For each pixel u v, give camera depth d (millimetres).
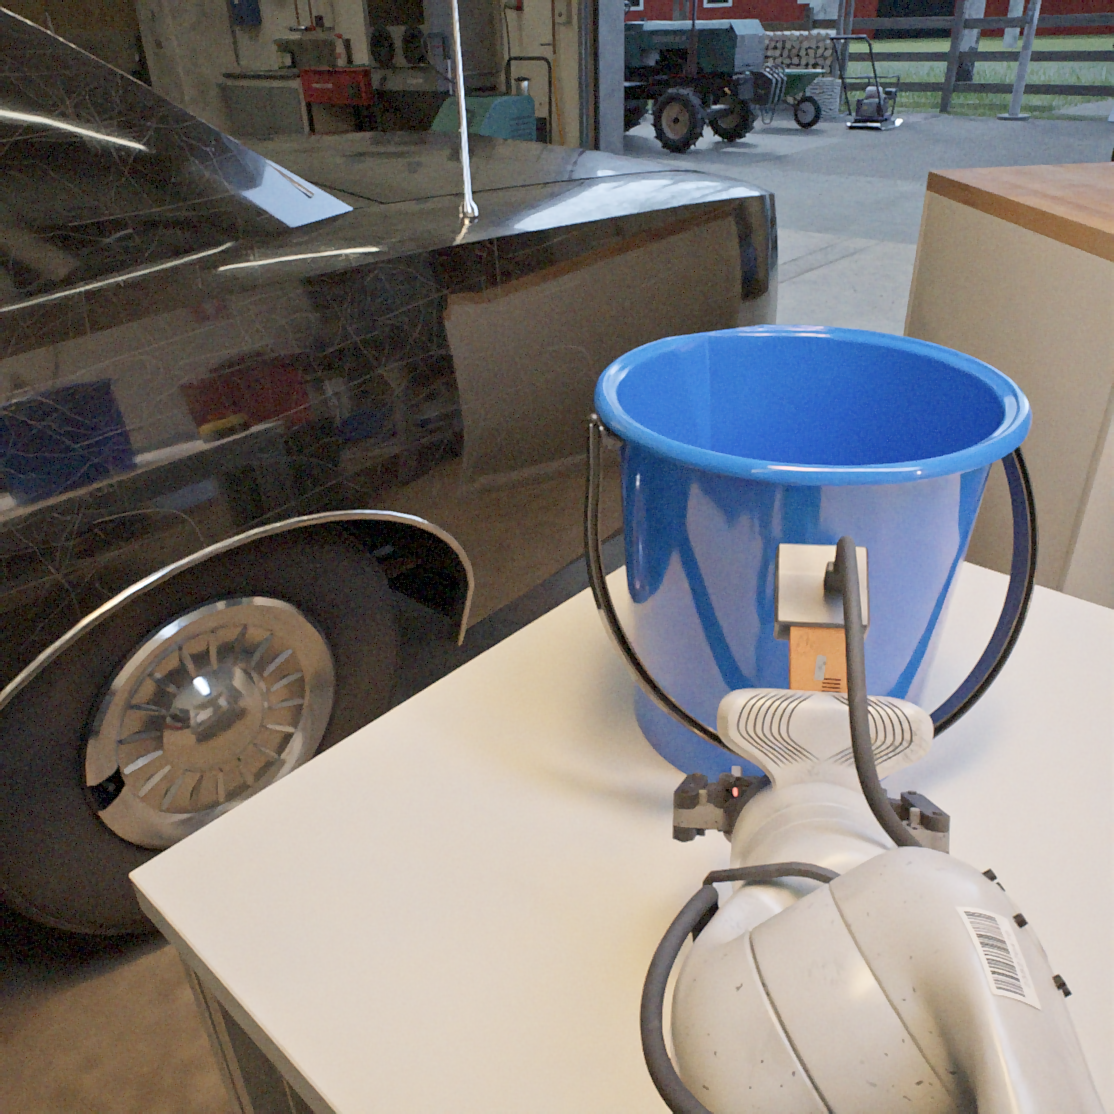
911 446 699
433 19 6126
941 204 1903
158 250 1156
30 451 976
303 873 615
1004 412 572
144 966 1432
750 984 248
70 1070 1292
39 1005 1381
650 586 627
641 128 11314
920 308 2025
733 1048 240
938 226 1921
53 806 1206
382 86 6617
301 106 7440
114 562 1061
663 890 593
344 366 1233
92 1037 1334
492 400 1443
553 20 6169
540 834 637
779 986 243
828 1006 234
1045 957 244
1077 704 735
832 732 406
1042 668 776
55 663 1147
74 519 1019
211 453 1119
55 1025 1352
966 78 13674
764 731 412
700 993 257
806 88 11471
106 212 1101
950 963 223
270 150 1929
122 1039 1329
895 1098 224
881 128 10329
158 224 1155
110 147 1113
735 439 757
